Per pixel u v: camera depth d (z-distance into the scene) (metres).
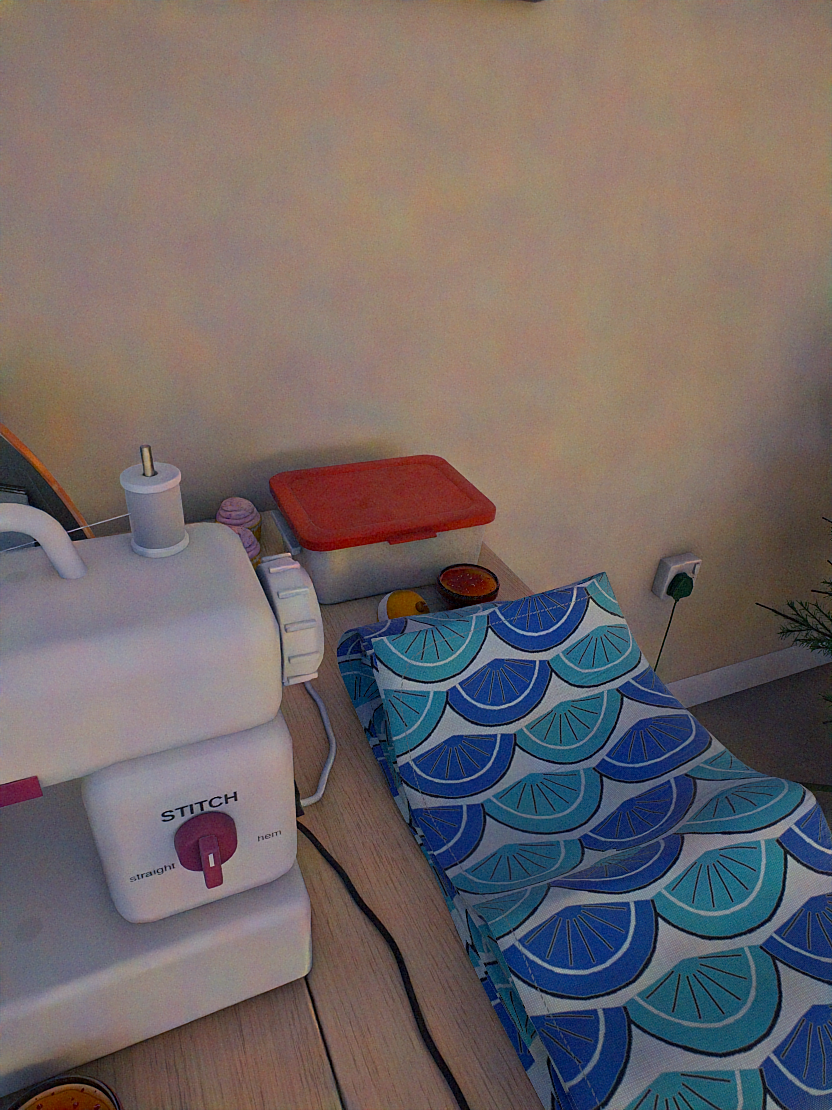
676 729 0.618
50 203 0.760
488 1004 0.467
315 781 0.616
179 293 0.856
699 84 0.990
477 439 1.144
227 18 0.742
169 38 0.731
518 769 0.609
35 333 0.816
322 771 0.613
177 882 0.390
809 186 1.156
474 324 1.037
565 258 1.043
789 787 0.520
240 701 0.362
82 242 0.790
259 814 0.389
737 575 1.635
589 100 0.939
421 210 0.923
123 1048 0.433
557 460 1.235
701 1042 0.405
